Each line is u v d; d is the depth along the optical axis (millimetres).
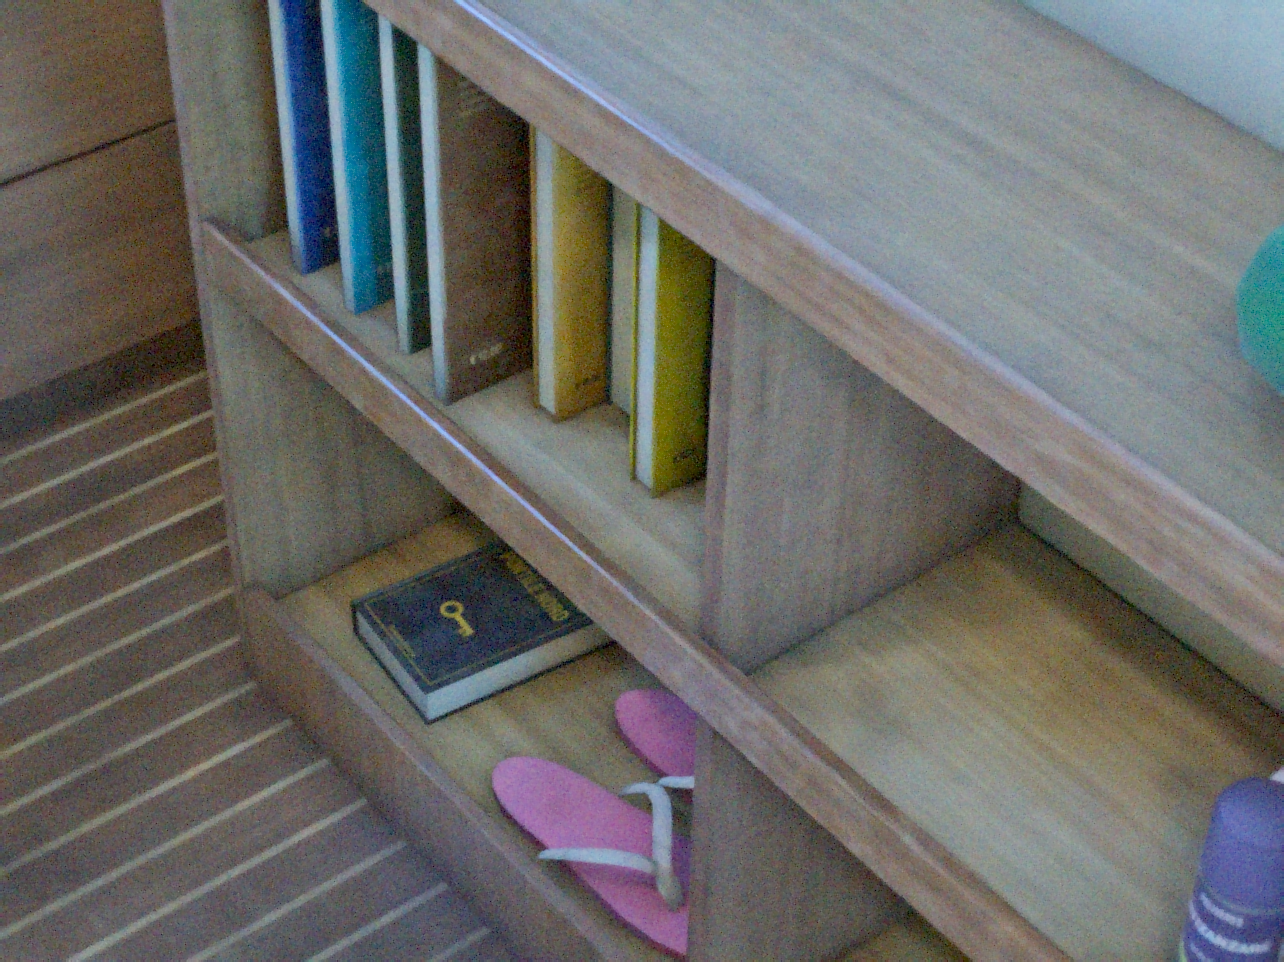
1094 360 1192
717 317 1357
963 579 1606
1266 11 1307
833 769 1432
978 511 1614
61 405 2398
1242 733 1507
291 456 2023
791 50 1401
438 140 1591
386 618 2036
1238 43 1331
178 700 2121
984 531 1633
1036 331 1209
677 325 1580
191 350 2466
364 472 2089
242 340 1921
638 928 1827
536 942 1876
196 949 1922
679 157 1277
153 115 2265
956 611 1583
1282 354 1127
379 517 2131
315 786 2050
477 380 1735
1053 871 1423
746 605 1499
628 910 1839
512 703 2016
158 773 2058
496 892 1899
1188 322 1216
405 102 1641
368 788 2026
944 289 1233
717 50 1400
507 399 1736
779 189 1297
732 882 1665
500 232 1671
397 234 1710
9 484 2327
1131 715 1517
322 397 2010
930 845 1390
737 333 1353
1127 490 1101
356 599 2052
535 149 1594
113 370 2416
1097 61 1398
